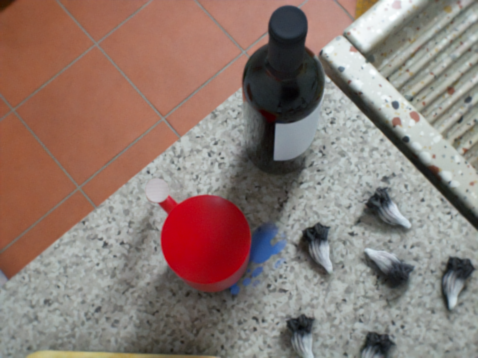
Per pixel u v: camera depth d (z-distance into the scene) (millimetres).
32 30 1956
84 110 1902
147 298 893
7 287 900
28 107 1907
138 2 1968
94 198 1849
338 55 980
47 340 884
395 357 871
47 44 1946
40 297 896
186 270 780
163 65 1926
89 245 909
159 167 930
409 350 873
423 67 1051
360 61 977
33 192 1856
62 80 1922
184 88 1910
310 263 898
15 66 1934
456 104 1087
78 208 1844
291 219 911
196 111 1895
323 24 1942
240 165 928
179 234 788
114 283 898
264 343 878
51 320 889
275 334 880
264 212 914
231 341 879
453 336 875
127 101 1905
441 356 870
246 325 883
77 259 905
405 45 1032
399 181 919
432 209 910
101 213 918
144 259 904
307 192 918
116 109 1901
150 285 896
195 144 935
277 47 630
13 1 1976
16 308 894
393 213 891
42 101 1910
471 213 936
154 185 812
